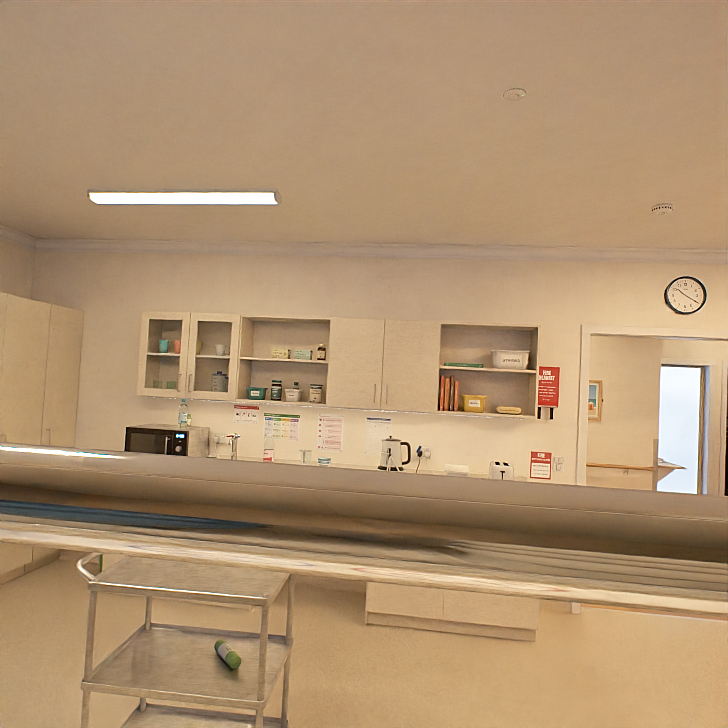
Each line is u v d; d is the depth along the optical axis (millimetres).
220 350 4105
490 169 2630
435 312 4106
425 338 3794
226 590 1853
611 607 3995
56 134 2484
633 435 5387
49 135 2498
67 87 2063
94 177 3015
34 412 3989
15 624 3238
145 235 4231
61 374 4262
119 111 2235
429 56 1757
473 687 2822
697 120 2062
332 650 3139
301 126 2288
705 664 3188
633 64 1738
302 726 2427
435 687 2804
